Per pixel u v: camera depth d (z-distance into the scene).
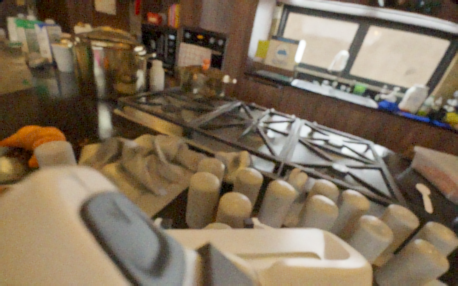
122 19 3.182
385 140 1.884
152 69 0.925
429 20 1.690
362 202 0.338
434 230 0.312
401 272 0.280
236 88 2.311
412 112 1.983
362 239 0.289
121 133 0.568
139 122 0.647
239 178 0.337
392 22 2.063
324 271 0.097
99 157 0.435
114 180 0.387
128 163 0.423
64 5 3.697
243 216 0.266
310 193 0.377
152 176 0.411
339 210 0.358
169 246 0.054
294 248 0.135
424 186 0.620
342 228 0.359
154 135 0.594
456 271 0.358
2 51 0.615
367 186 0.490
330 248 0.132
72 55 0.979
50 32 0.991
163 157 0.450
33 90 0.713
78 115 0.613
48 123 0.541
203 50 2.222
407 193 0.579
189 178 0.444
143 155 0.442
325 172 0.553
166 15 2.626
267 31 2.425
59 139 0.419
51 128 0.430
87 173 0.053
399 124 1.792
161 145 0.470
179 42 2.391
